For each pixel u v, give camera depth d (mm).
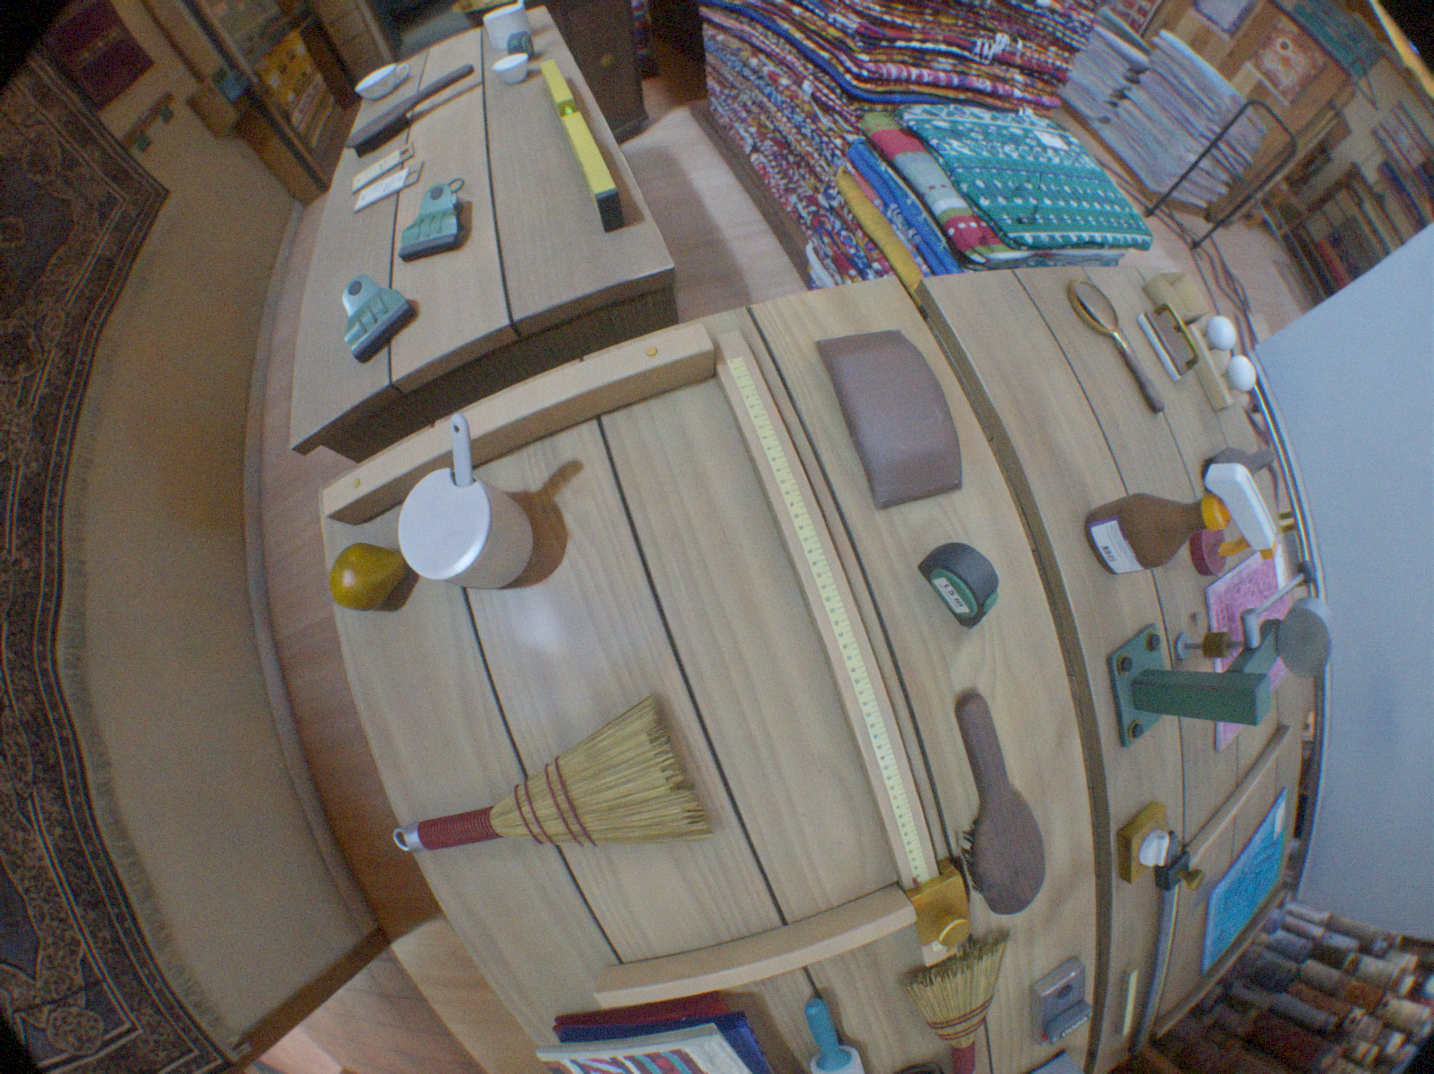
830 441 423
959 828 373
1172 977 325
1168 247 1520
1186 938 340
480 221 419
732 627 399
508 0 645
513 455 418
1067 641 443
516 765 379
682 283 1354
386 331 381
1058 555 431
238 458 1141
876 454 388
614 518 411
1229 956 299
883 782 360
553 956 348
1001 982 339
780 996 344
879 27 486
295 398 388
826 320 442
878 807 362
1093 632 420
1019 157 559
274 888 711
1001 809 330
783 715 389
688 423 424
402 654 391
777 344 437
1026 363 463
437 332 396
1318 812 367
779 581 405
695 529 410
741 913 361
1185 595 427
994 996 335
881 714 368
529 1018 331
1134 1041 299
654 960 345
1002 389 457
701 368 408
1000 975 321
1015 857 325
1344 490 354
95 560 438
